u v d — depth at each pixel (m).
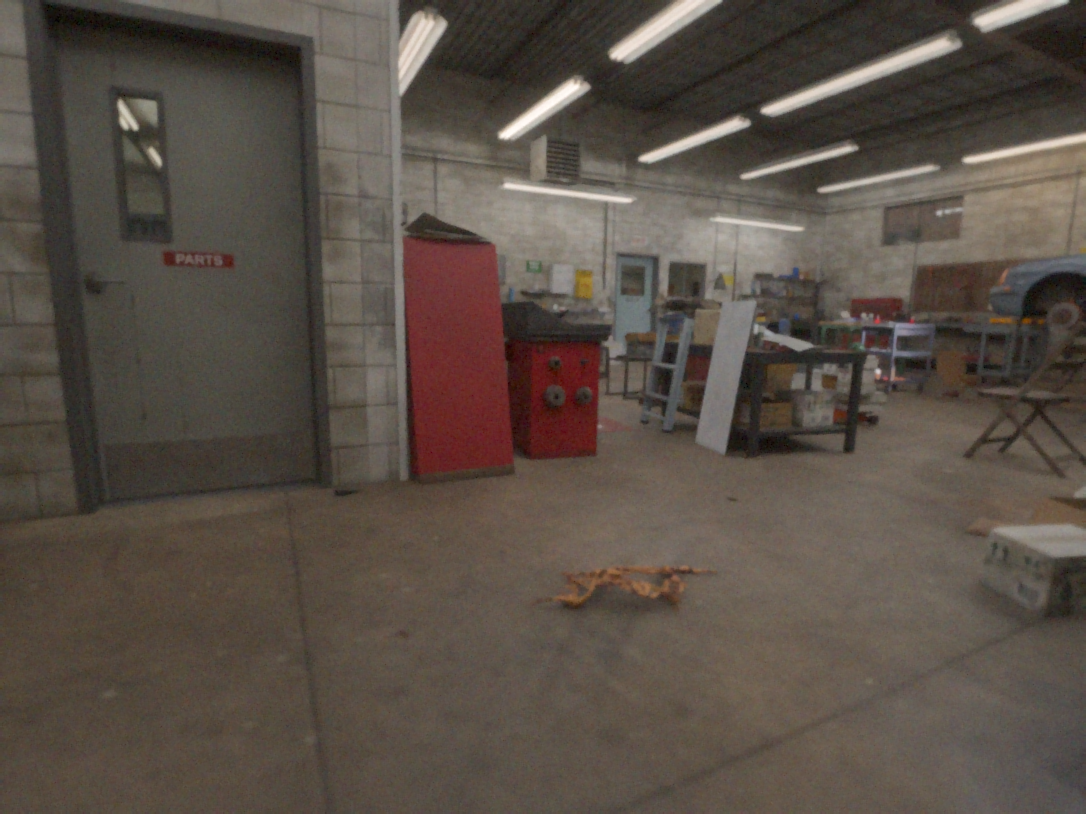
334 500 2.674
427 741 1.169
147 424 2.598
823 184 12.761
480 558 2.066
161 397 2.605
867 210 12.025
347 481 2.893
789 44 7.764
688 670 1.423
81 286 2.407
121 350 2.508
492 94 9.199
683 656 1.483
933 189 10.787
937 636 1.582
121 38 2.326
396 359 2.901
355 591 1.802
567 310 3.634
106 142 2.363
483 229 9.503
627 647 1.521
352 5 2.550
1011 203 9.641
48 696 1.266
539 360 3.390
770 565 2.041
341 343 2.773
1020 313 6.312
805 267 12.924
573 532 2.330
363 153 2.678
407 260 2.989
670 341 4.590
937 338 10.914
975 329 9.675
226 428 2.746
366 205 2.719
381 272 2.801
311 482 2.933
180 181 2.502
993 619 1.674
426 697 1.306
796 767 1.111
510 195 9.611
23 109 2.116
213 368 2.680
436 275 3.052
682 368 4.281
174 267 2.546
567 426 3.514
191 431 2.682
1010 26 6.691
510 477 3.106
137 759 1.096
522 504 2.666
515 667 1.426
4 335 2.204
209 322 2.642
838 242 12.695
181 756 1.108
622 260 10.952
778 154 12.042
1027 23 6.836
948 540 2.286
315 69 2.530
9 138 2.113
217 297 2.640
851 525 2.449
